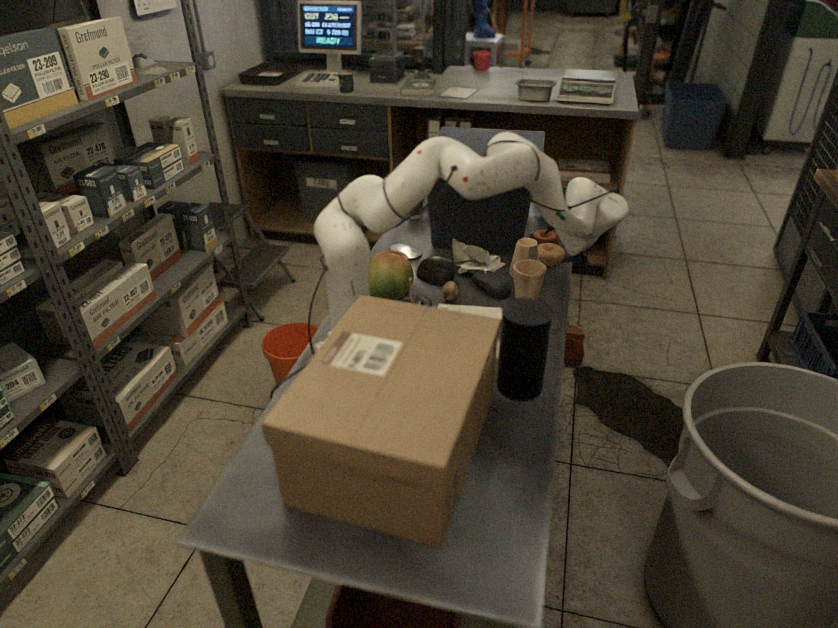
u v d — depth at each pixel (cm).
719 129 549.9
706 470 143.9
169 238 253.1
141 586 190.6
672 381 269.4
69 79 185.3
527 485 108.7
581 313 315.3
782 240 353.9
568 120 352.3
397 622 155.0
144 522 210.6
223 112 345.3
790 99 481.8
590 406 257.1
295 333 265.0
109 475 228.4
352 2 332.1
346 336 113.5
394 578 93.9
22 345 210.3
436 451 89.1
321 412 96.4
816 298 289.0
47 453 203.1
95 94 194.7
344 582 93.5
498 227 176.1
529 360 120.4
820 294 285.0
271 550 98.3
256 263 318.1
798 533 130.8
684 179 467.6
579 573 192.4
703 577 156.2
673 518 164.4
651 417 251.1
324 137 337.1
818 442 168.5
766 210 418.3
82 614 183.2
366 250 126.3
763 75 465.4
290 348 267.6
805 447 171.9
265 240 334.0
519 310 125.3
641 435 242.7
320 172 363.3
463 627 154.1
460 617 138.9
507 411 124.7
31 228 173.0
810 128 489.4
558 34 1007.2
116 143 267.1
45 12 223.5
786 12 440.2
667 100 538.3
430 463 87.2
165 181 232.9
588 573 192.3
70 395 226.4
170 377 253.5
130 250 231.4
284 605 184.7
